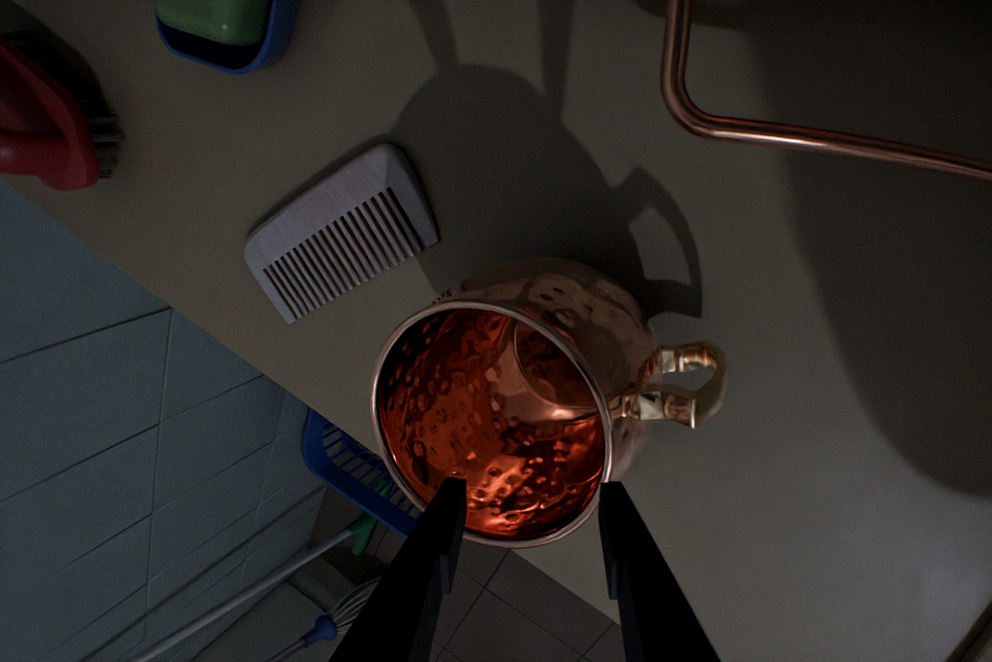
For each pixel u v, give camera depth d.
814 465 0.249
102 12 0.317
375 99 0.269
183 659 1.474
